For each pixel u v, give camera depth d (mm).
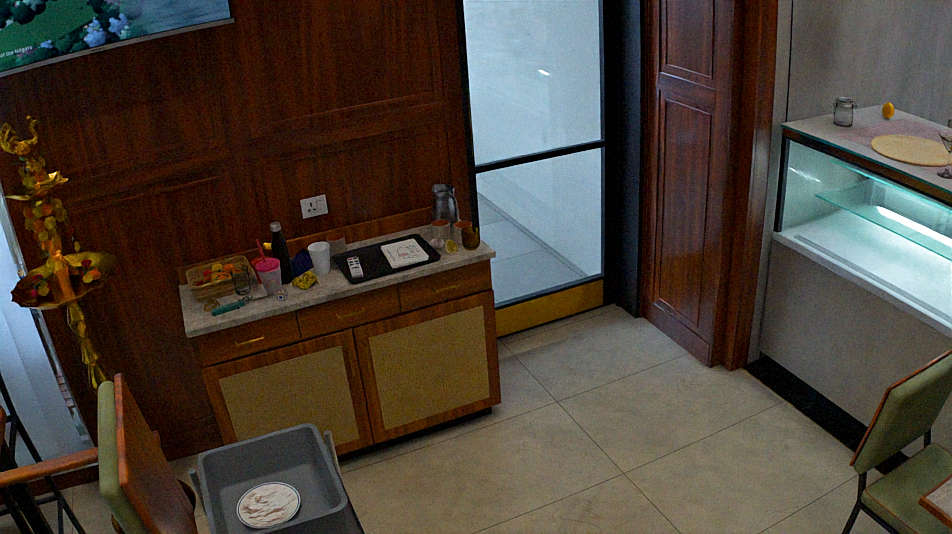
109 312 2935
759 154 3228
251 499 1919
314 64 2936
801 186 3445
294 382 2966
